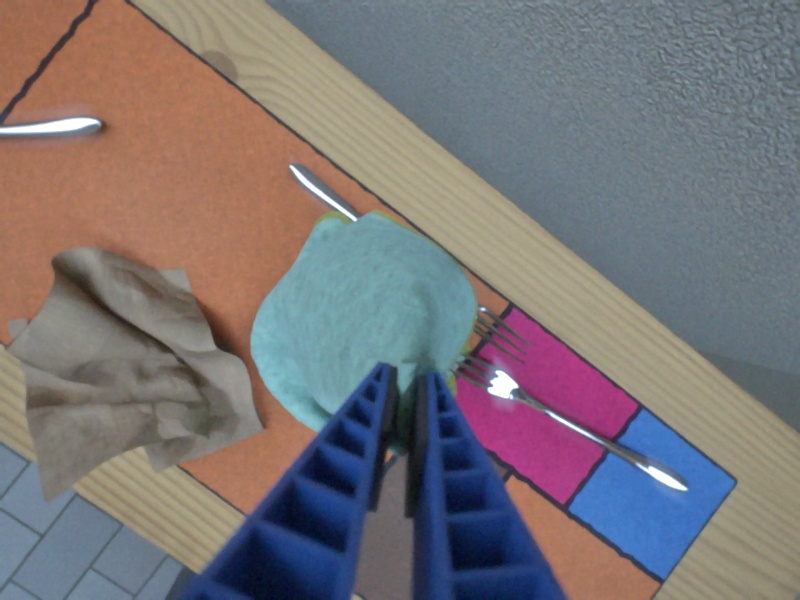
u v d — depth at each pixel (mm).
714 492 352
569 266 340
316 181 316
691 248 354
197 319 294
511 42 283
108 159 313
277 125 319
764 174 238
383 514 336
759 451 356
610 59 240
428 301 155
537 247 338
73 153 311
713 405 352
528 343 315
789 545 361
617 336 345
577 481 344
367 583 337
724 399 353
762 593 361
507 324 336
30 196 311
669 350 348
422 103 462
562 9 233
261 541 56
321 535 64
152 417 267
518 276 338
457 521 63
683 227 336
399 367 111
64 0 307
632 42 221
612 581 350
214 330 322
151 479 327
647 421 346
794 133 206
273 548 55
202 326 292
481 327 335
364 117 326
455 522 62
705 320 460
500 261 337
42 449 258
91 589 919
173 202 315
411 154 329
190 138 313
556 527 345
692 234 336
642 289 503
